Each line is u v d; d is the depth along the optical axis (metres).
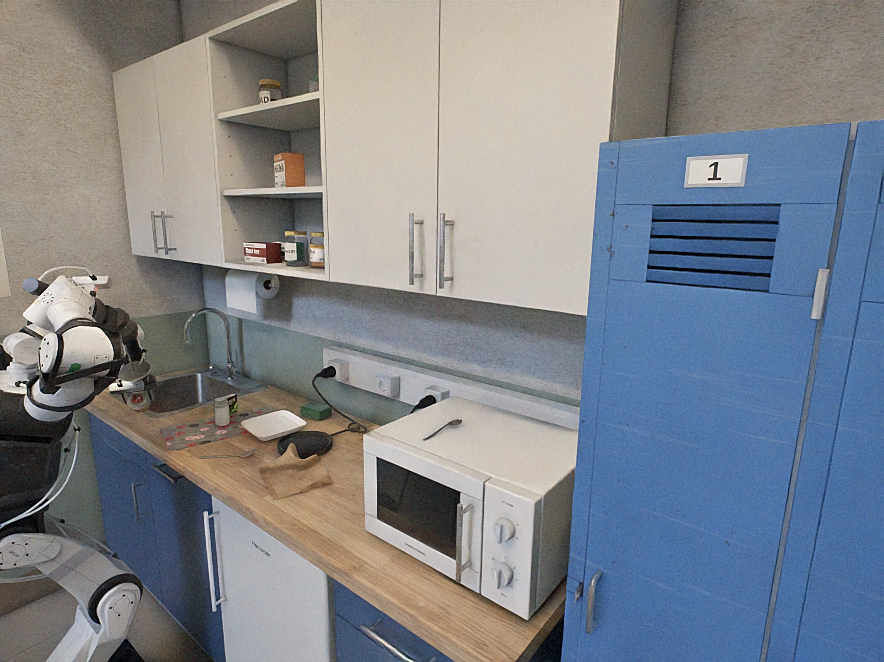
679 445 0.744
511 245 1.071
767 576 0.697
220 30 1.613
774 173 0.623
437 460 1.079
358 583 1.104
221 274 2.497
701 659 0.772
